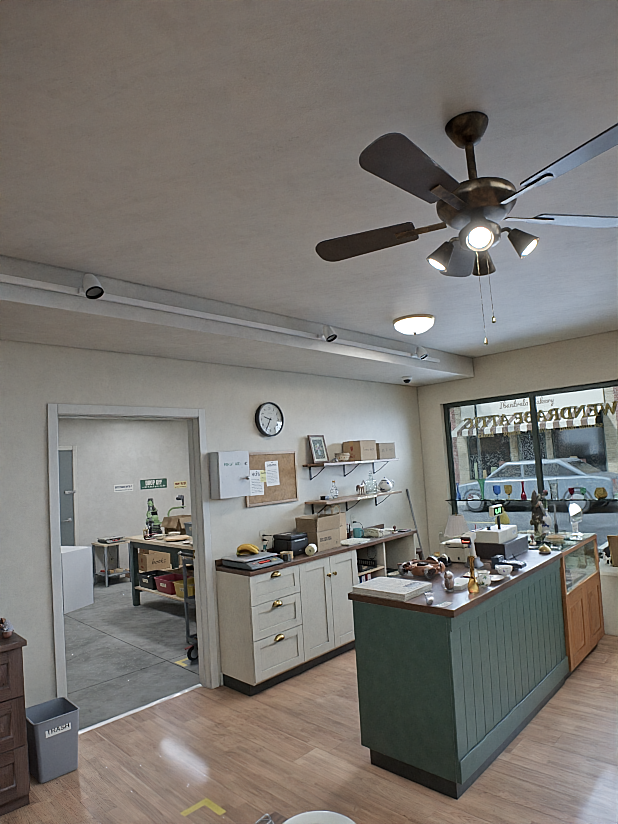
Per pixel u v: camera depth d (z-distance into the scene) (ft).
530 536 12.704
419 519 19.851
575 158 4.247
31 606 9.777
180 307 10.087
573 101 5.039
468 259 6.427
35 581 9.887
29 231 7.112
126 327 9.741
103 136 5.193
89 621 18.761
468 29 4.093
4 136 5.037
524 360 17.710
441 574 10.262
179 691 12.373
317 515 15.424
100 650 15.560
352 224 7.626
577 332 15.771
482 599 8.554
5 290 7.783
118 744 9.958
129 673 13.643
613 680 11.269
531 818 7.125
